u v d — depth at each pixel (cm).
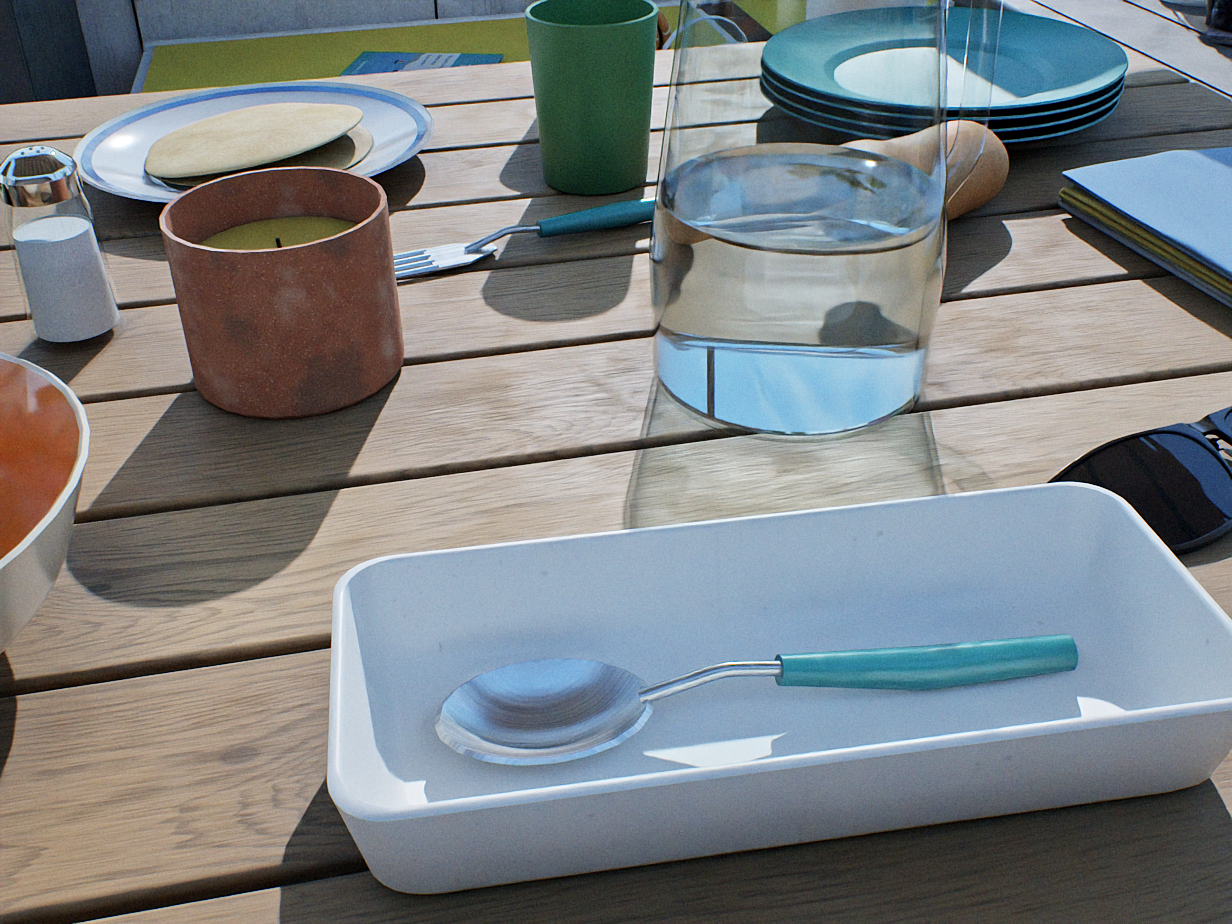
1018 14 86.1
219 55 250.4
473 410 52.0
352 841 33.5
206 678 39.0
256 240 54.1
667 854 31.9
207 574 43.3
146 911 31.9
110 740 36.9
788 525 38.6
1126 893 31.6
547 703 36.7
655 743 35.7
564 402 52.4
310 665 39.3
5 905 32.1
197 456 49.6
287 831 33.9
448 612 38.1
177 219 52.3
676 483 47.2
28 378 42.4
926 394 52.2
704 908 31.5
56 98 214.3
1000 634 39.1
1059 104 73.9
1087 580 40.0
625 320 58.4
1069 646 36.9
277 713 37.6
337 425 51.3
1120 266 61.9
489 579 37.9
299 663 39.4
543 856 31.1
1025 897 31.5
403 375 54.6
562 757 33.9
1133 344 55.3
